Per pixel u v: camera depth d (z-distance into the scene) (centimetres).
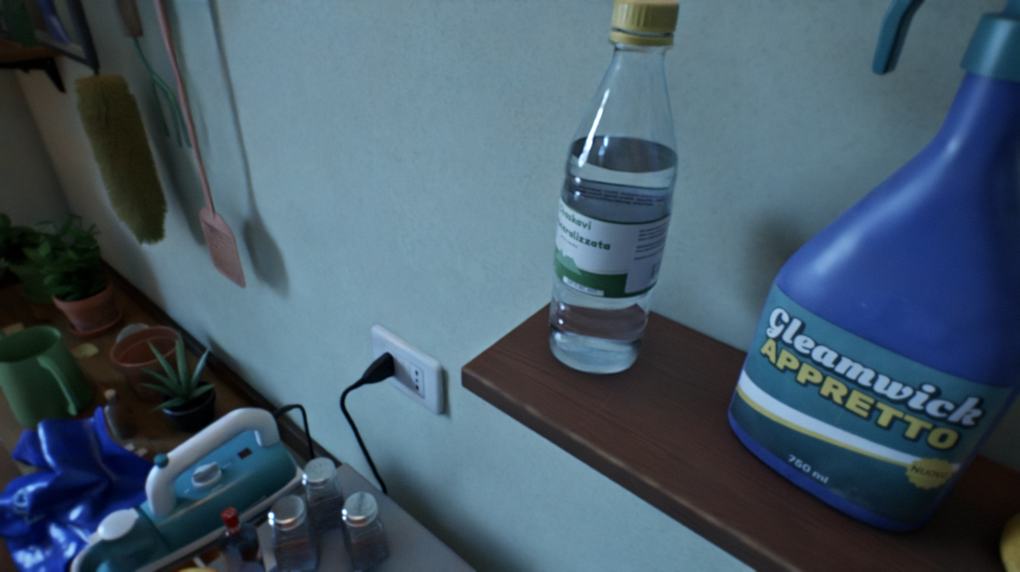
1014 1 18.9
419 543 73.8
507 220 48.9
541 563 68.2
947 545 27.2
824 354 25.9
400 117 52.3
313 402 94.1
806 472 28.6
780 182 33.4
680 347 39.2
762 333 28.9
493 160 47.2
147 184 90.1
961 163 20.9
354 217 63.9
